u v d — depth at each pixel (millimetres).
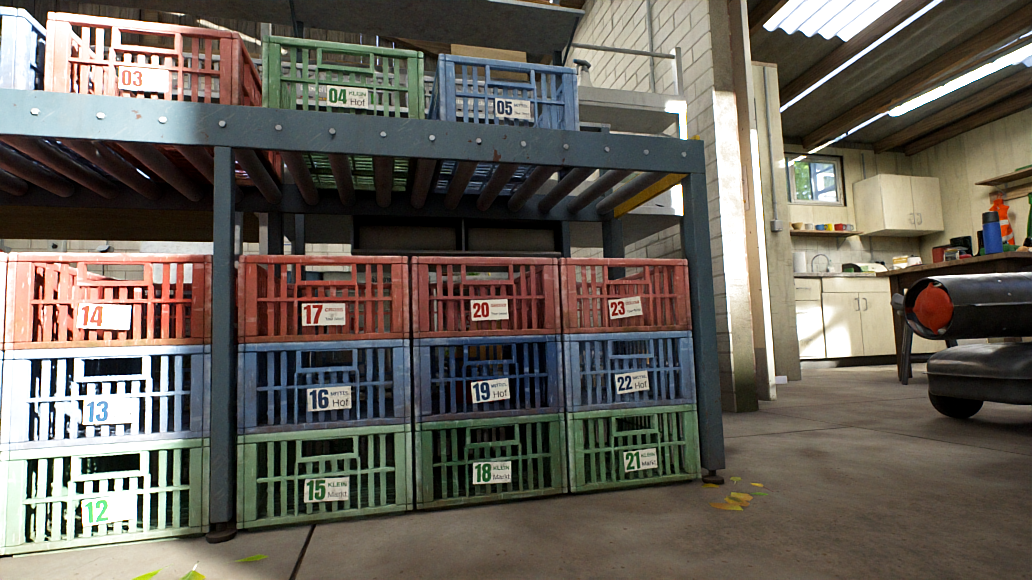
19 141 882
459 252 2036
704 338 1066
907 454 1248
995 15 3724
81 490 966
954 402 1742
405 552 751
